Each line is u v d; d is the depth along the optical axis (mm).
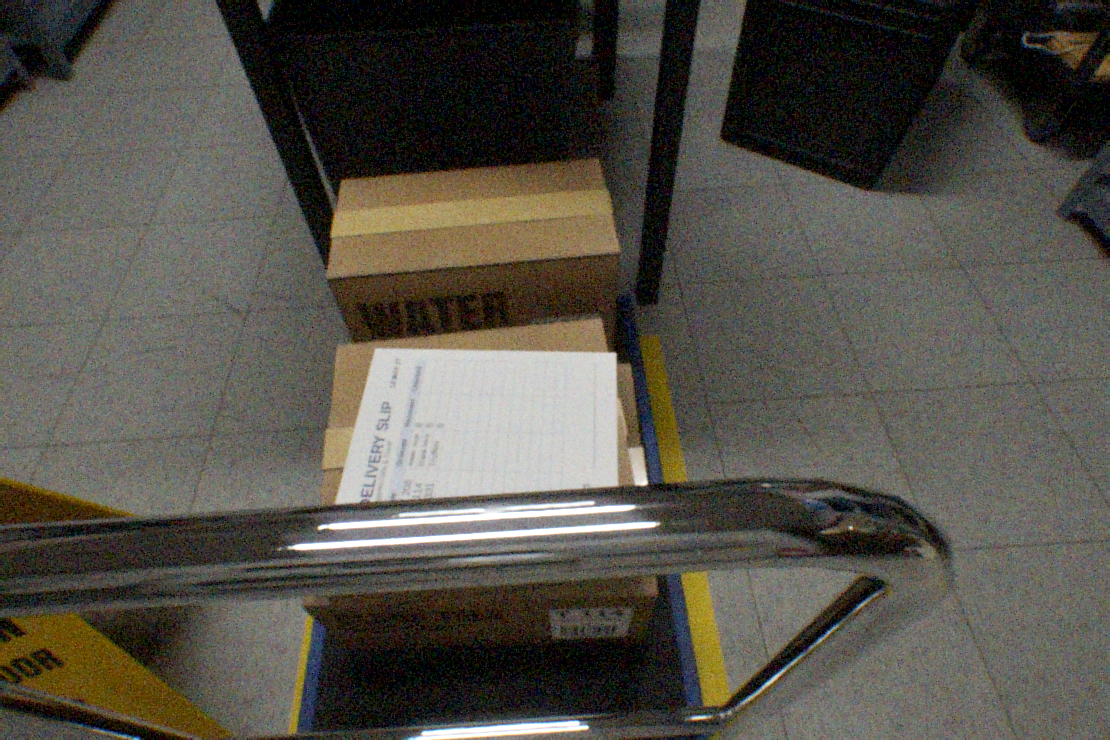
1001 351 1273
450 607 691
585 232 798
